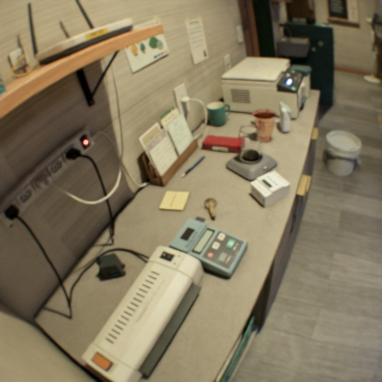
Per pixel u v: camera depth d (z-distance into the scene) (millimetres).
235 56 1377
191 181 871
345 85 3224
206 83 1150
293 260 1401
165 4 760
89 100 618
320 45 2309
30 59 433
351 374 791
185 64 969
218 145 955
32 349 335
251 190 765
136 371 399
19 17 358
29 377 205
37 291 568
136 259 668
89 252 710
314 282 1260
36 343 397
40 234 568
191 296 530
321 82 2622
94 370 434
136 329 447
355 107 2655
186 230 650
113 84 683
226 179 846
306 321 1102
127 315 474
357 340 922
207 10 1006
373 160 1889
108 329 453
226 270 564
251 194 774
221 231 638
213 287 569
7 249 480
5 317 378
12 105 263
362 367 795
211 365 426
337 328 1016
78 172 650
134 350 416
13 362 210
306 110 1124
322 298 1173
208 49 1097
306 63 2561
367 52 3250
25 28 386
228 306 525
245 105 1145
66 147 568
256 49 2238
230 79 1098
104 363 383
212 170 895
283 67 1110
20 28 375
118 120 739
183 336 487
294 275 1326
